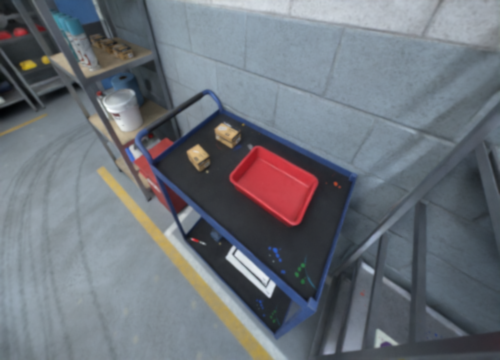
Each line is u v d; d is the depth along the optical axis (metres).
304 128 0.812
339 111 0.680
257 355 1.007
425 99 0.515
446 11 0.419
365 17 0.509
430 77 0.488
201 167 0.758
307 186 0.700
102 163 1.954
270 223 0.612
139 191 1.716
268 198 0.671
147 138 1.551
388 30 0.493
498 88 0.428
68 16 0.934
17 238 1.447
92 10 2.517
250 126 0.949
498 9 0.377
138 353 1.019
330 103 0.688
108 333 1.075
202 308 1.144
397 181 0.674
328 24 0.573
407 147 0.601
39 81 2.932
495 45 0.401
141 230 1.473
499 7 0.376
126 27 1.336
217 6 0.786
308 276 0.511
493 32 0.394
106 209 1.600
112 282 1.242
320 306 1.141
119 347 1.036
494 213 0.328
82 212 1.585
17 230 1.489
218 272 1.100
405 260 0.823
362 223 0.871
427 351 0.311
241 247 0.550
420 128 0.555
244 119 0.952
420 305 0.425
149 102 1.618
